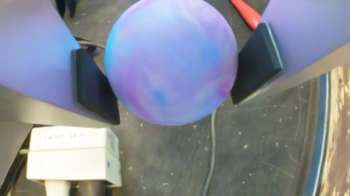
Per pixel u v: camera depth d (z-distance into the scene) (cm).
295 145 29.3
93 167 23.0
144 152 30.4
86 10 47.0
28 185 28.0
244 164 28.7
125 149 30.7
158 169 29.1
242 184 27.3
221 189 27.3
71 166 23.1
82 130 25.3
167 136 31.4
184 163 29.4
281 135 30.2
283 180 27.0
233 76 5.3
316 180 26.8
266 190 26.6
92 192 23.3
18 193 27.2
